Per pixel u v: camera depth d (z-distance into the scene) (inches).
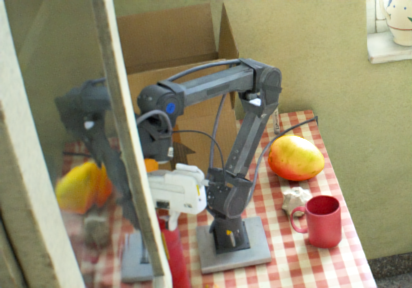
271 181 74.62
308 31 84.39
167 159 54.17
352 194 96.95
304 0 82.47
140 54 76.83
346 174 95.18
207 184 53.73
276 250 65.07
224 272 62.42
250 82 60.10
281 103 87.91
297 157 72.07
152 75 63.26
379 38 91.15
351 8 84.39
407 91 91.56
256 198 72.05
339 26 85.08
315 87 88.05
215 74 58.31
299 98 88.21
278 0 81.67
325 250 65.03
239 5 80.76
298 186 73.81
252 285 61.00
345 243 65.87
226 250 63.68
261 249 64.12
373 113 91.83
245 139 62.30
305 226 68.11
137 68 77.25
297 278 61.78
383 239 102.04
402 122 93.55
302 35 84.44
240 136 62.65
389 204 99.32
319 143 80.90
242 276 61.99
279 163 72.39
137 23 75.67
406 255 104.22
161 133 53.45
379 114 92.12
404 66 89.77
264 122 62.97
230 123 68.52
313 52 85.81
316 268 62.91
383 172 96.51
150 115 49.87
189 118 66.96
